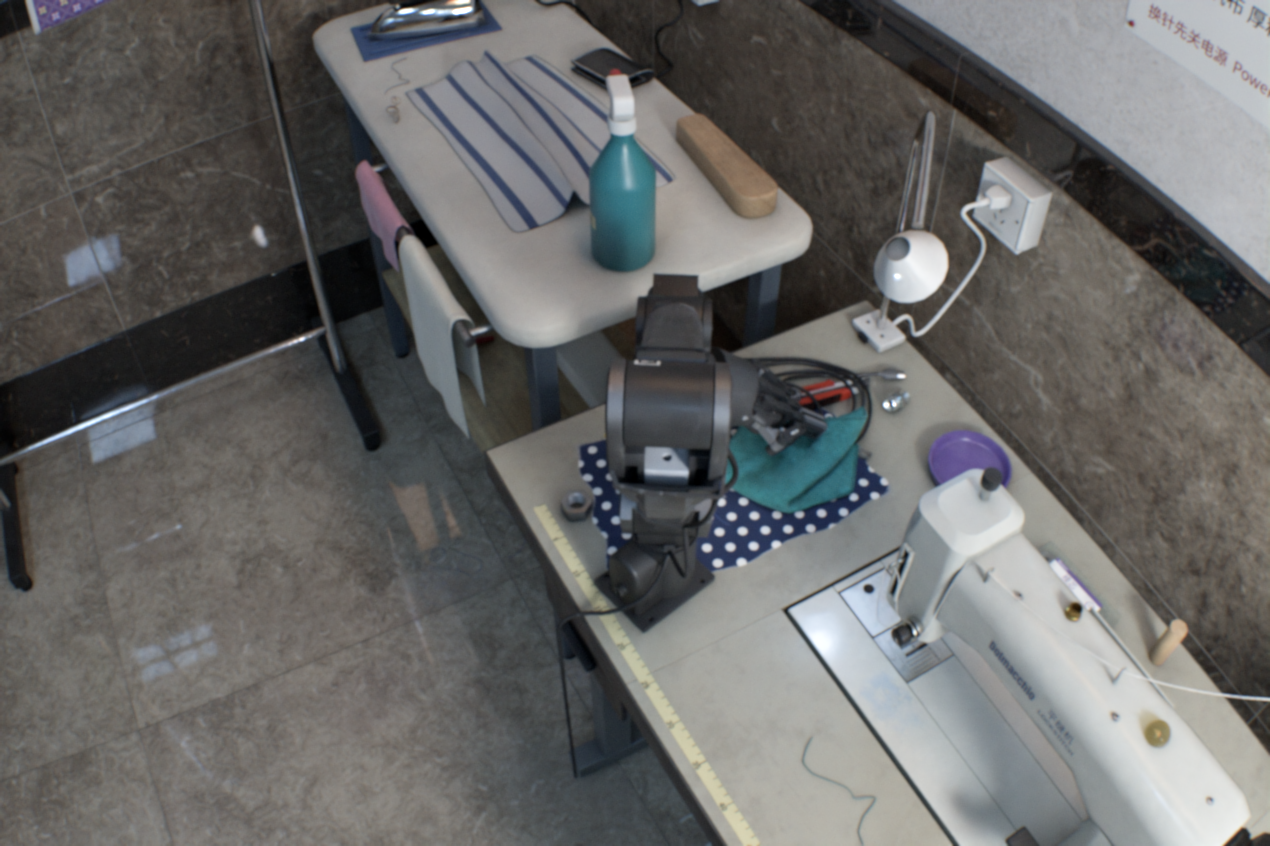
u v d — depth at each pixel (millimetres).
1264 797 857
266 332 2388
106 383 2234
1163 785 660
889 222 1502
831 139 1554
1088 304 1174
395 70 1642
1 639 1862
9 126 1707
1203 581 1121
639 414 698
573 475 1180
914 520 858
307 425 2260
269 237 2223
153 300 2167
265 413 2287
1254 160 874
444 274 2186
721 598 1067
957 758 928
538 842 1626
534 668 1855
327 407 2296
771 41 1591
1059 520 1119
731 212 1356
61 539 2043
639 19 1968
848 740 952
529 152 1423
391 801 1673
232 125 1989
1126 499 1221
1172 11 892
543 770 1717
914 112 1345
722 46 1733
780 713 975
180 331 2255
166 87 1850
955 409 1237
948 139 1303
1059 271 1202
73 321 2084
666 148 1461
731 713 977
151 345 2236
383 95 1591
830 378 1275
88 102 1775
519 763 1727
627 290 1255
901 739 947
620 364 711
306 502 2115
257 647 1878
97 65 1734
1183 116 943
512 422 1902
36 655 1842
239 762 1712
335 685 1827
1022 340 1319
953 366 1486
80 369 2168
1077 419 1266
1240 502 1027
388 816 1654
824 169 1605
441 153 1466
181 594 1956
